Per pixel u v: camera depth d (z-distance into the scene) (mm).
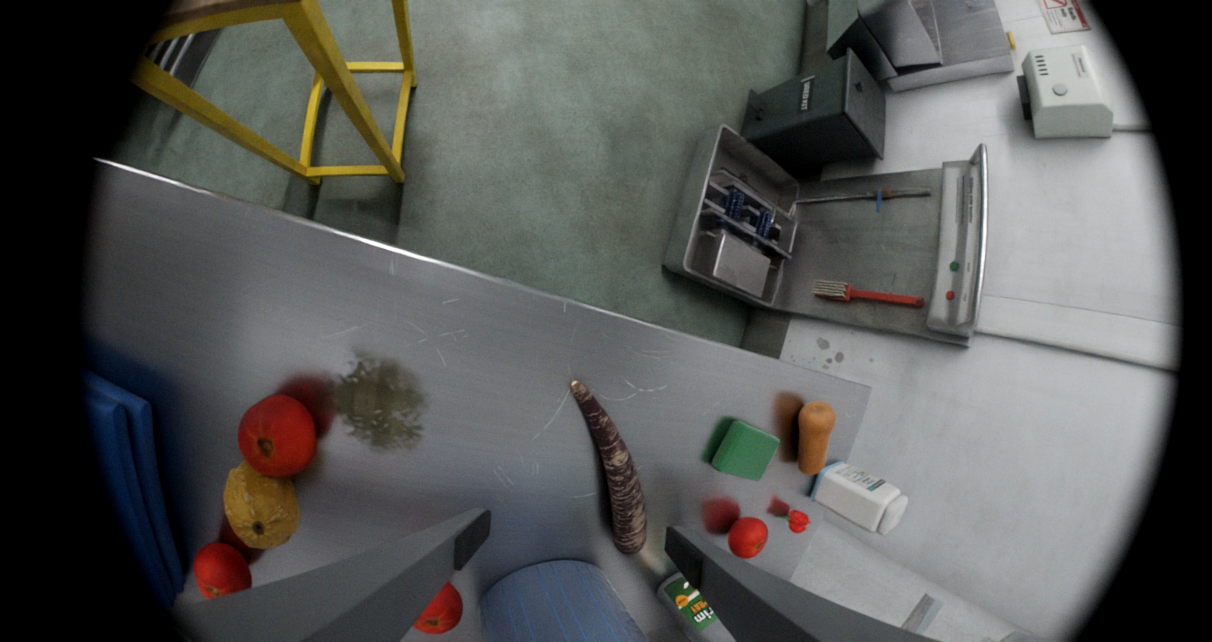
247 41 519
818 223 1315
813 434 453
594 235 1208
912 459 824
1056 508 399
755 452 421
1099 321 408
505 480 295
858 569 701
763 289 1490
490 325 274
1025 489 497
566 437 319
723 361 398
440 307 253
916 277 917
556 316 299
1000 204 709
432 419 259
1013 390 609
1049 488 437
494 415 284
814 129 1119
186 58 396
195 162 524
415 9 782
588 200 1179
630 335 336
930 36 835
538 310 291
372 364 232
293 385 200
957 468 692
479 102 956
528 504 309
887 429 928
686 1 1229
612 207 1223
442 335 257
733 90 1407
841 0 952
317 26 195
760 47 1458
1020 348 614
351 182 817
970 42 698
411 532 256
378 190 862
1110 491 279
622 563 376
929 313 808
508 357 284
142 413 109
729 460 399
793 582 638
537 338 294
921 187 933
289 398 182
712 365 390
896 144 1077
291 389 200
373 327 230
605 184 1198
